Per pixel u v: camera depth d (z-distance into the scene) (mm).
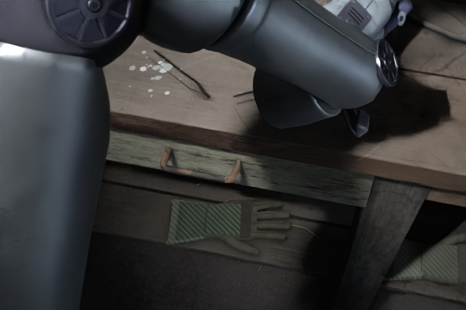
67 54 231
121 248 1493
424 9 793
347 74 414
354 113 577
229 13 290
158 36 270
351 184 766
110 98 675
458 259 1224
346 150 645
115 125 693
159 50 725
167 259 1480
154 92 684
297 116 485
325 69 393
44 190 251
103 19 232
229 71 709
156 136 756
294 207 1310
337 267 1228
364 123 574
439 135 664
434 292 1204
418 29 768
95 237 1508
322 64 387
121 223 1268
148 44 730
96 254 1480
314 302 1429
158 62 712
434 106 689
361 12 593
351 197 801
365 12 596
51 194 255
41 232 260
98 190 291
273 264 1228
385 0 618
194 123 659
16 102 228
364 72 428
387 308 1428
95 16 226
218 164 792
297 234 1270
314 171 754
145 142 777
